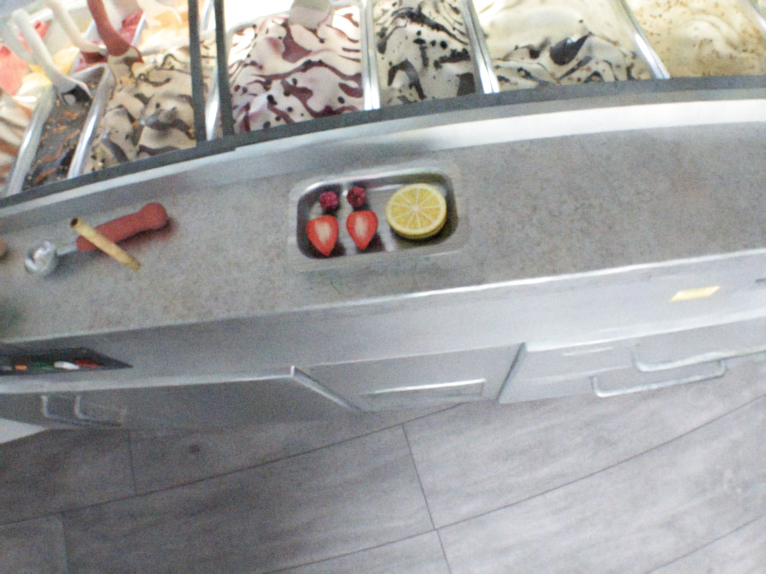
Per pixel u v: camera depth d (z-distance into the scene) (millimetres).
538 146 479
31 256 512
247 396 845
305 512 1224
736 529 1018
